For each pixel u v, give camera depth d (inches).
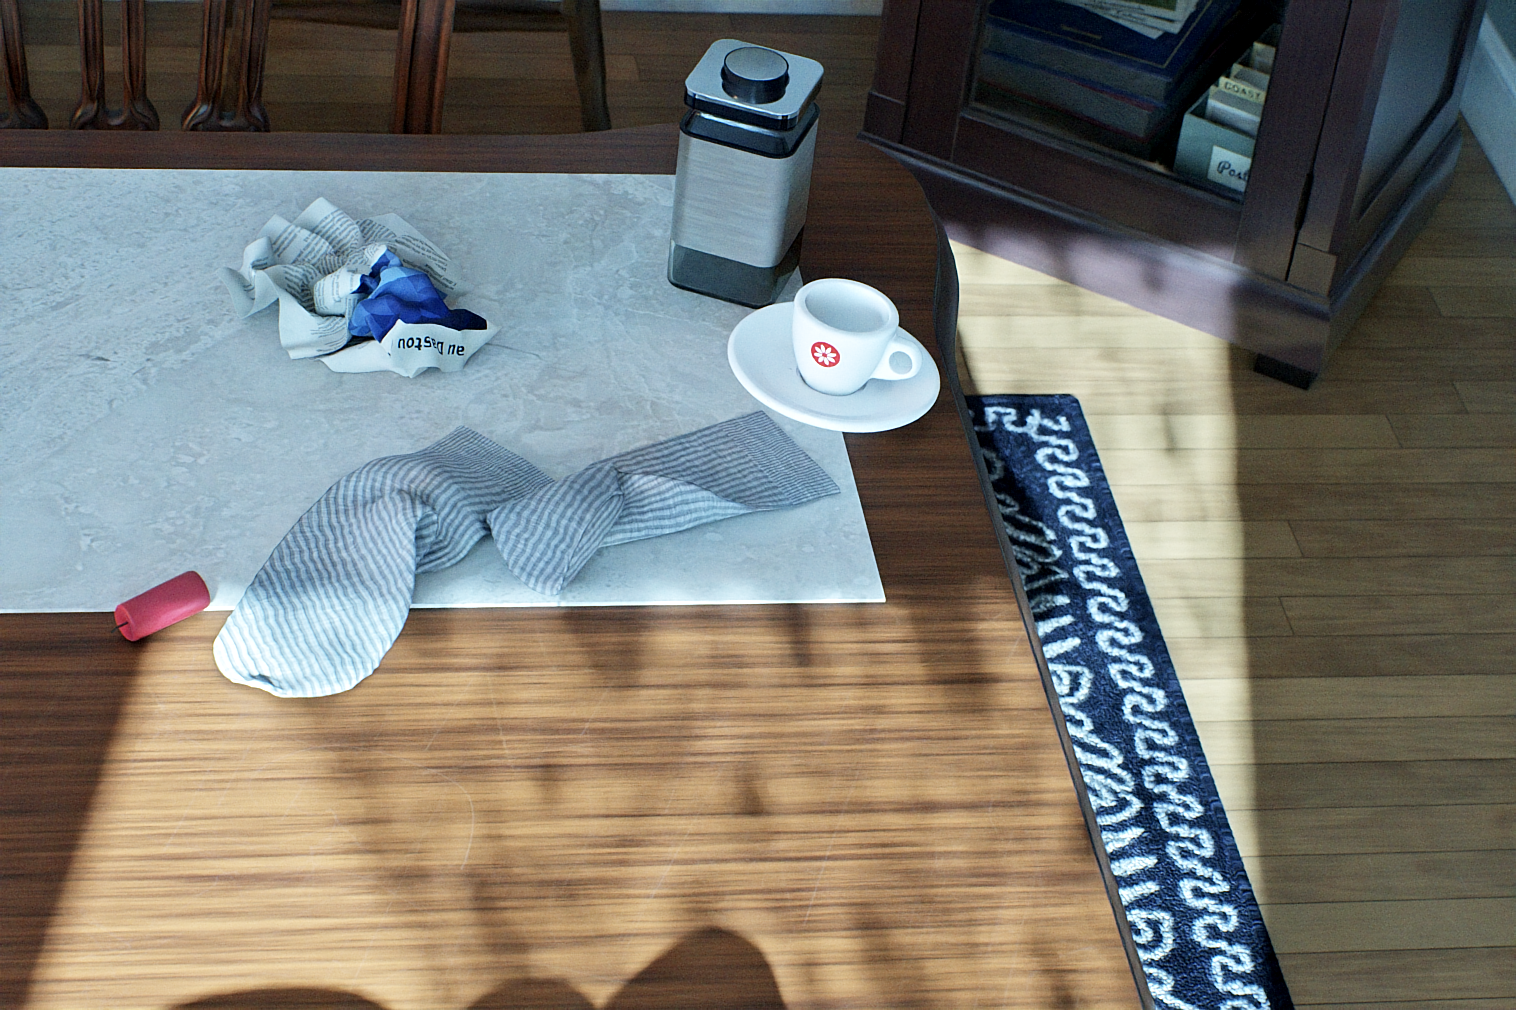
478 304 77.23
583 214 80.71
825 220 81.83
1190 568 122.73
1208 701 116.81
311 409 73.35
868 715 67.36
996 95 136.82
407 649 67.48
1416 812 113.32
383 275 74.29
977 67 132.90
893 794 65.57
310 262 77.35
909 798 65.52
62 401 72.64
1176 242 132.04
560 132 142.16
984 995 61.48
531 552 69.37
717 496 71.20
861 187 83.21
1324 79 125.23
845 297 75.63
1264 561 123.54
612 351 76.30
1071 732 114.42
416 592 68.77
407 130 91.55
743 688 67.61
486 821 63.75
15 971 59.43
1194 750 114.33
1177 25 136.27
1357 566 123.90
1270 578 122.76
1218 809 112.03
